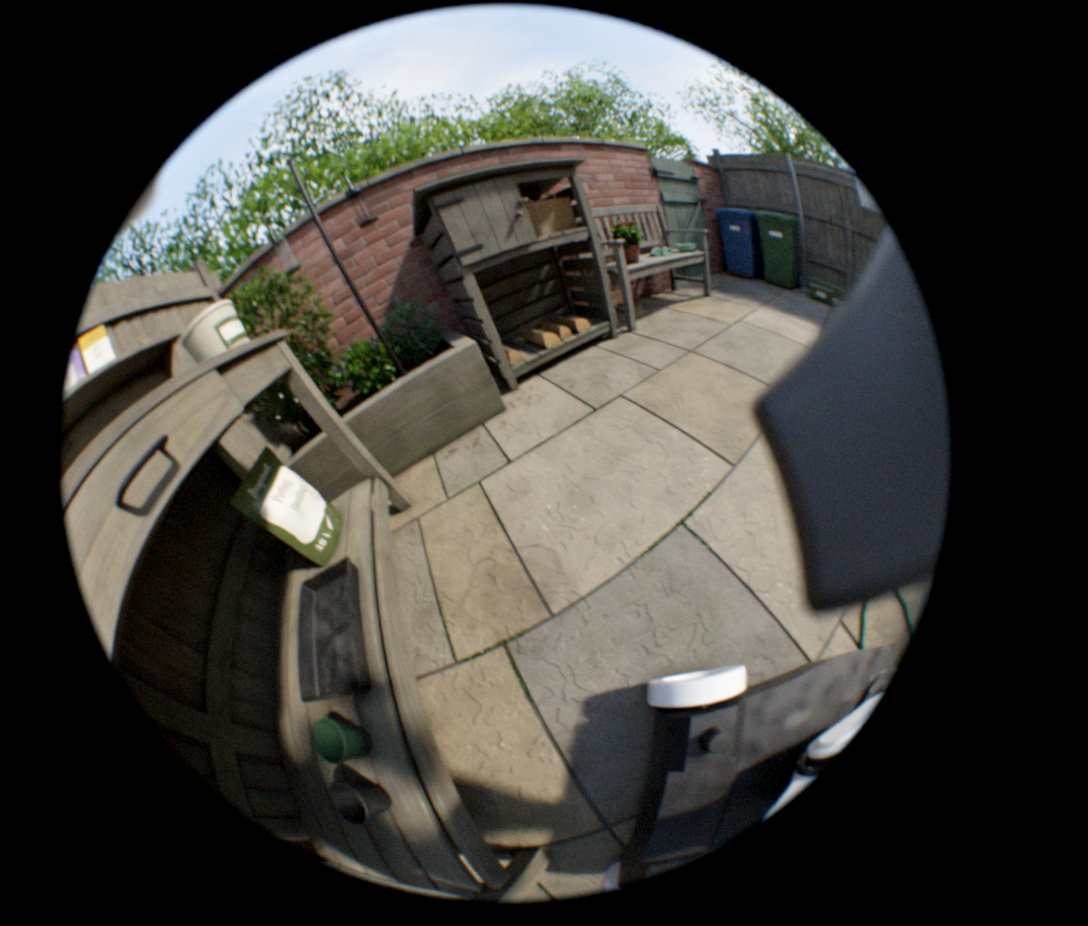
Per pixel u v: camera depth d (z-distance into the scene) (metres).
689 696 0.229
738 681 0.205
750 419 0.728
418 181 0.952
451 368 1.111
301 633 0.445
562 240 1.069
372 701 0.333
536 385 1.420
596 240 1.112
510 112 0.960
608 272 1.371
